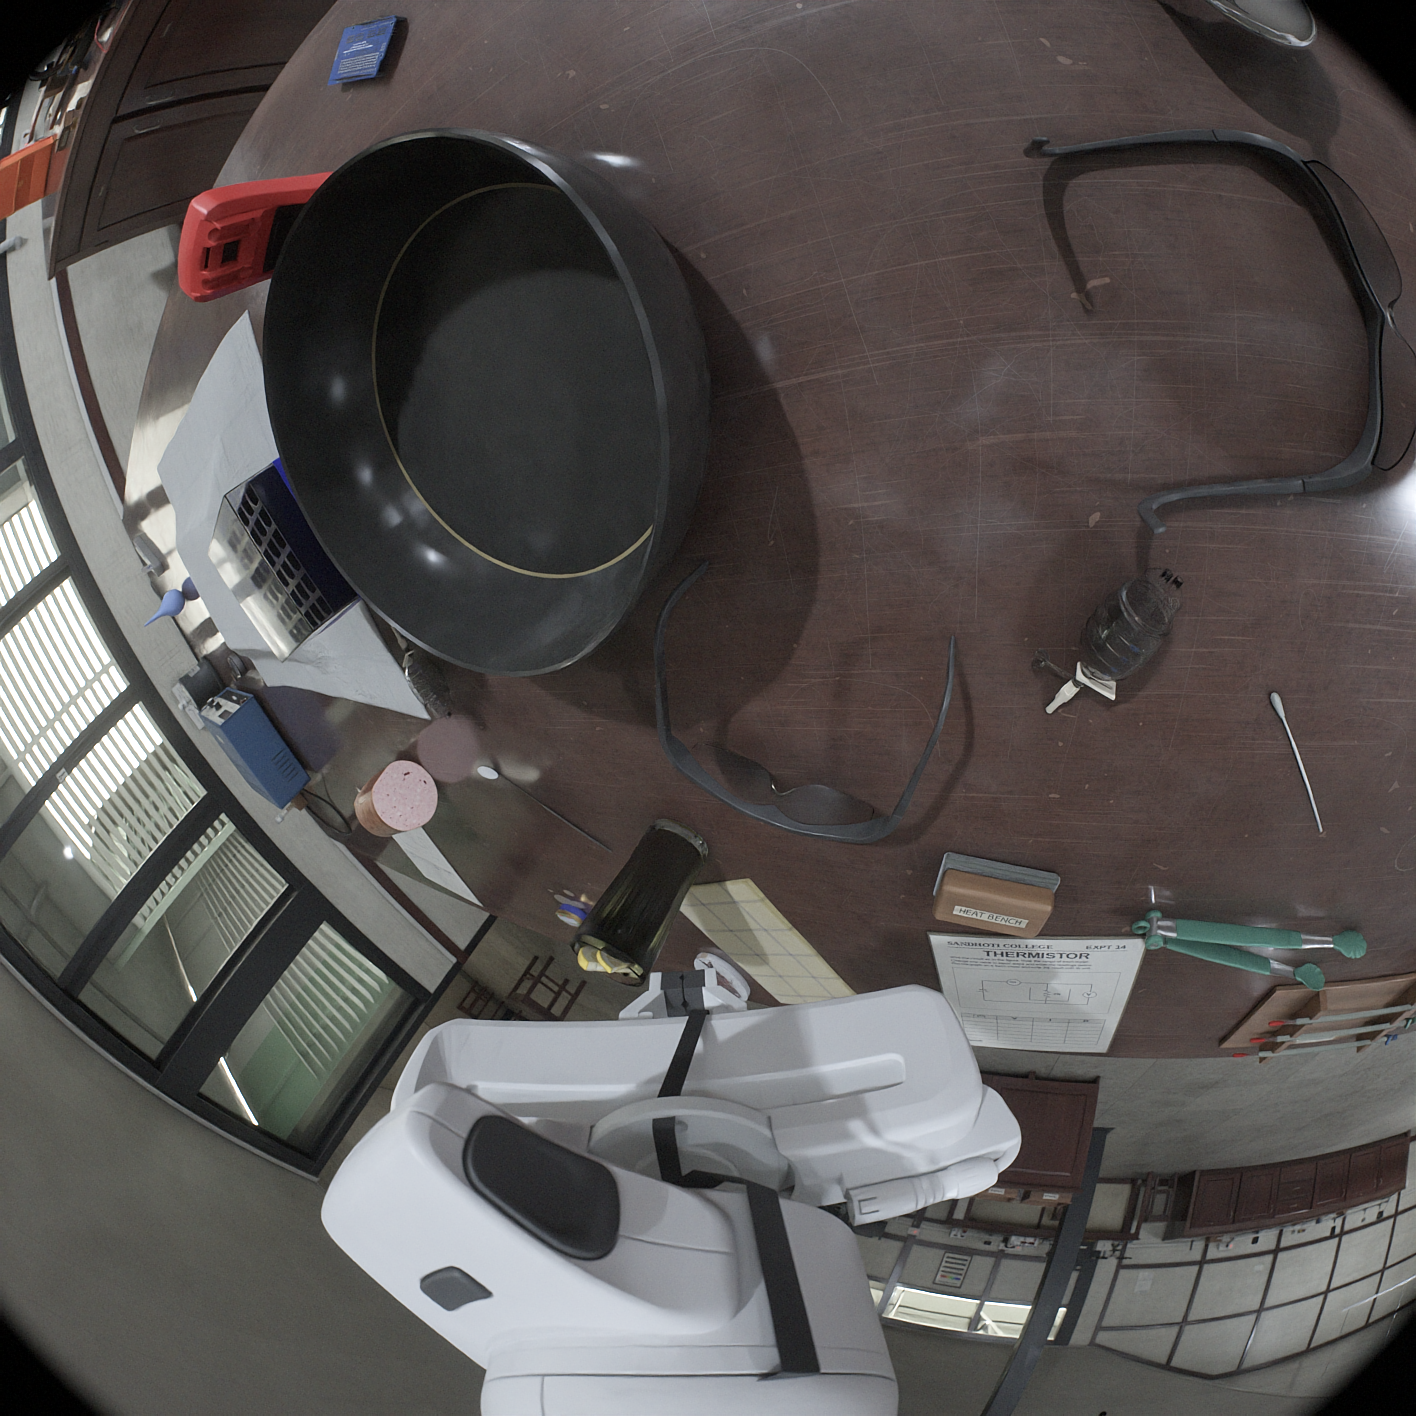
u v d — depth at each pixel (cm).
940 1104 13.0
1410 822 17.2
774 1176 13.4
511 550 39.3
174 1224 72.6
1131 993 42.0
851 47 11.5
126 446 130.2
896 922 49.7
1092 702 27.8
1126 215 12.2
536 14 12.4
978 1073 14.1
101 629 133.7
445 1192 6.3
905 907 47.6
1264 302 10.9
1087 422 19.3
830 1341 5.6
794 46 12.3
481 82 16.2
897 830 41.6
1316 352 10.5
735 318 23.3
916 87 12.2
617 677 44.1
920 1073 14.5
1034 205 14.1
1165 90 6.5
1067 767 31.2
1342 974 26.6
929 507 25.7
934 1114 12.7
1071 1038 51.2
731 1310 6.0
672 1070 15.1
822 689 36.2
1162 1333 186.8
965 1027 58.4
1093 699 27.6
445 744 66.5
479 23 12.8
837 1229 9.0
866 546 28.7
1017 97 10.6
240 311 33.6
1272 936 28.0
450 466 36.4
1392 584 13.1
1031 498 22.9
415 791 73.5
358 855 243.6
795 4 10.3
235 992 177.0
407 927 266.1
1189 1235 253.6
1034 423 20.6
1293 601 17.8
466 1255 6.1
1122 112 8.7
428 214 22.8
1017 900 36.4
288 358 26.9
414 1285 6.3
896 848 43.0
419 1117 7.2
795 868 50.6
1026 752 32.0
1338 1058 134.1
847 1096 14.2
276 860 205.7
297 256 20.3
